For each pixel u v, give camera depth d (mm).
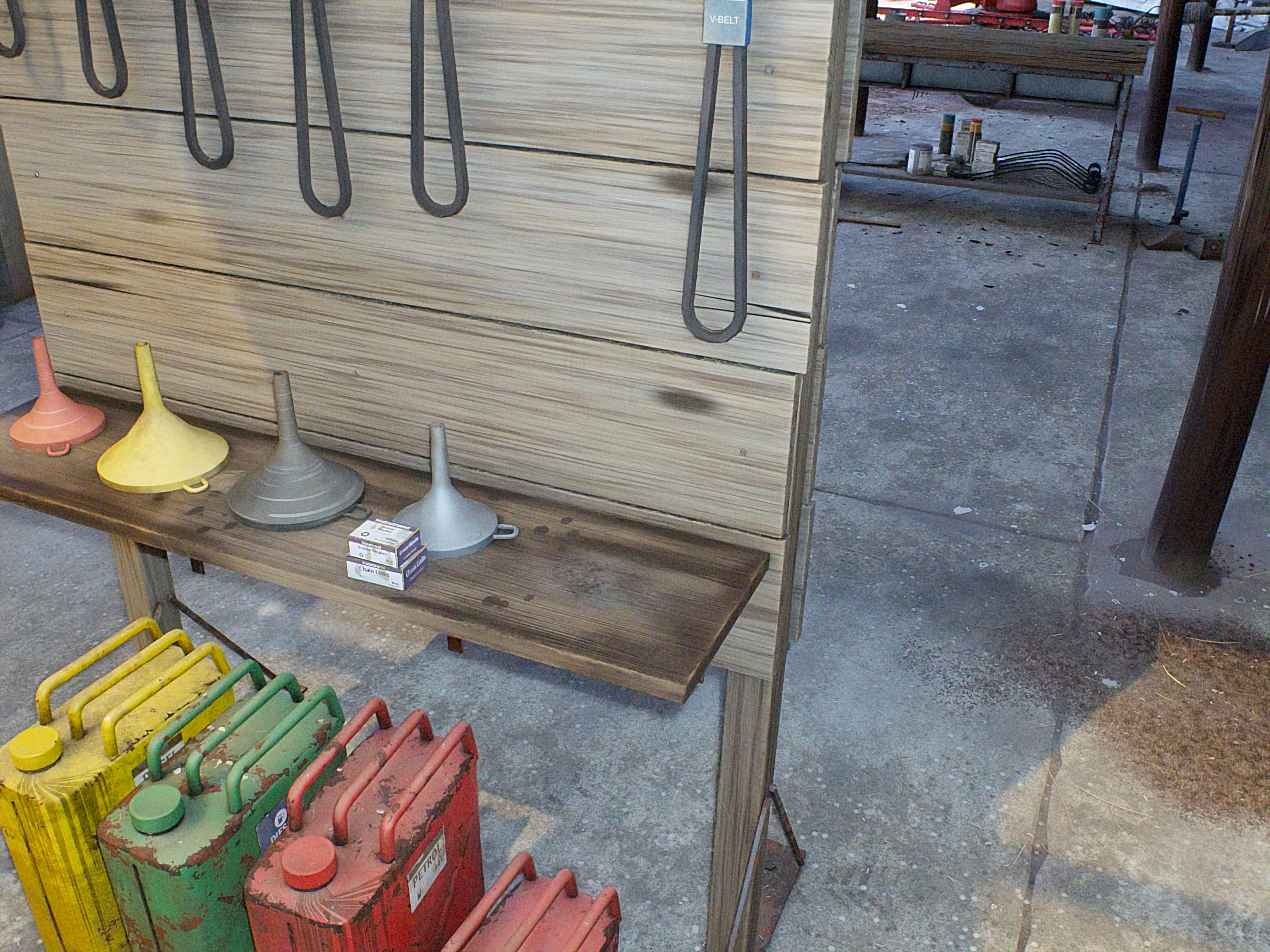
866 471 3157
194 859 1363
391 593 1180
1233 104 8736
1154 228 5441
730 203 1108
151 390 1372
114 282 1507
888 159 5588
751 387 1184
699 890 1849
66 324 1584
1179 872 1883
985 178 5413
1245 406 2453
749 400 1192
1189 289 4625
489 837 1945
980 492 3058
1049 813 2010
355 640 2437
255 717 1593
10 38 1398
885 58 5211
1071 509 2982
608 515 1328
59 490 1363
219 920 1427
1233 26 12209
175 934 1412
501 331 1283
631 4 1061
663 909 1813
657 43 1067
